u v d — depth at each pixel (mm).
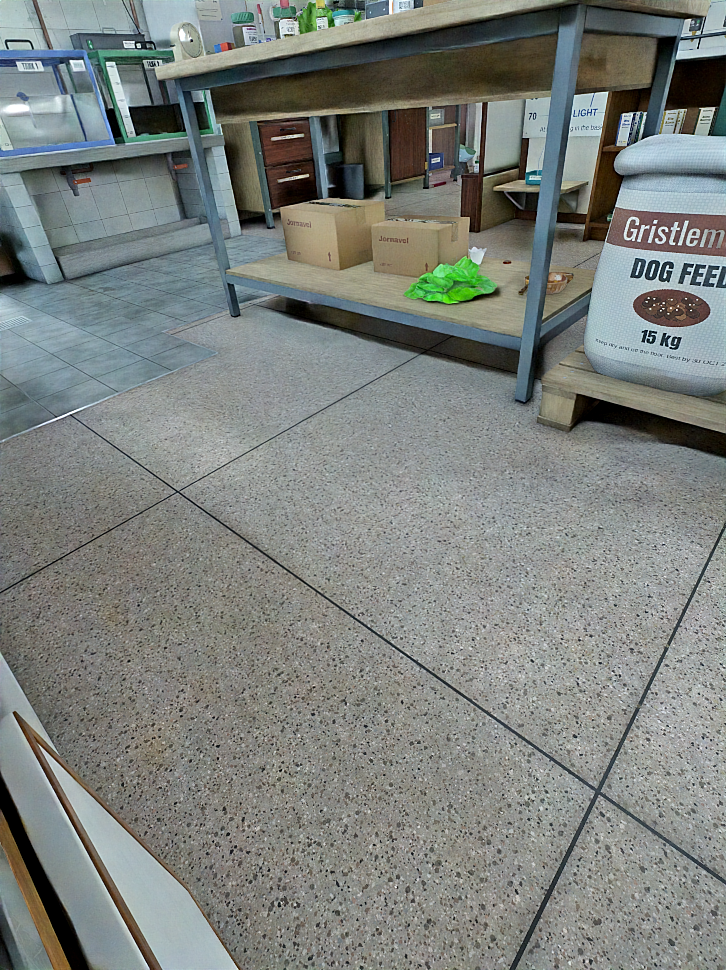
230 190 3487
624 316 1084
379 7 1555
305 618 859
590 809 601
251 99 1647
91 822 280
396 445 1272
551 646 781
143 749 698
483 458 1199
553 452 1198
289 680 767
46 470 1296
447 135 5904
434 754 665
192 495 1164
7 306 2575
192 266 2986
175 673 791
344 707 726
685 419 1055
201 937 363
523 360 1325
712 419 1026
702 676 724
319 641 819
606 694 713
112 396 1623
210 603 900
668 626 795
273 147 3562
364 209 1876
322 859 580
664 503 1026
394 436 1307
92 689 778
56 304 2537
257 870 576
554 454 1191
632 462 1144
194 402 1548
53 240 3292
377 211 1922
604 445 1206
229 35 3644
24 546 1062
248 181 3704
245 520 1078
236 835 606
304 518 1070
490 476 1141
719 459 1130
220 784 654
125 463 1296
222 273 2068
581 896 537
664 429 1243
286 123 3567
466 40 1043
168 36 3166
